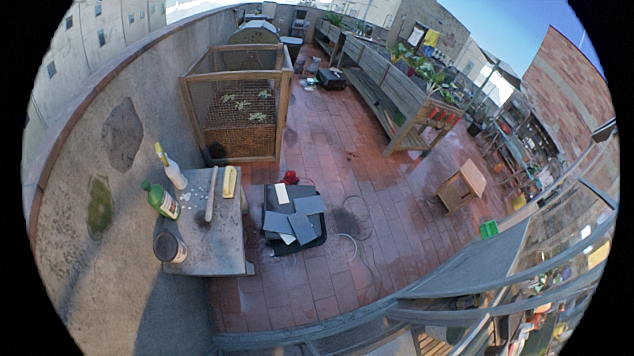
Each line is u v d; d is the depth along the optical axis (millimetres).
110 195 233
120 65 200
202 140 977
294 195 1056
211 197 625
